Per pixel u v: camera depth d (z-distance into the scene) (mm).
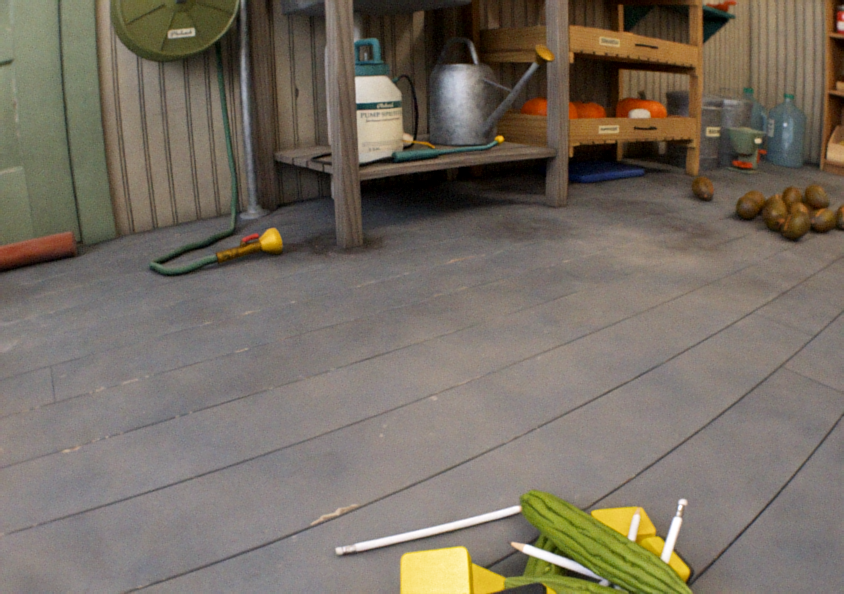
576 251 1306
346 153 1283
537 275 1164
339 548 501
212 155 1674
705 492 547
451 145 1713
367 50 1838
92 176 1474
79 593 434
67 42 1306
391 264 1248
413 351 876
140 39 1268
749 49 3171
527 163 2376
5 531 494
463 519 544
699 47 2062
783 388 720
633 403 718
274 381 802
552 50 1542
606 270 1185
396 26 1862
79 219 1508
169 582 461
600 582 425
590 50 1731
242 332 953
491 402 739
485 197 1837
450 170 2091
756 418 661
